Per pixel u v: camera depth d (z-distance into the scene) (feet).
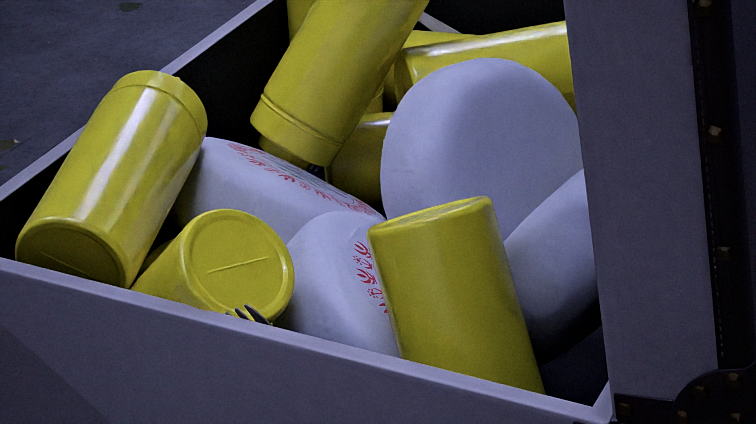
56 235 2.922
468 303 2.676
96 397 2.918
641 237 2.256
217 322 2.706
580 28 2.147
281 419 2.736
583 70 2.175
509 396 2.505
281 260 2.857
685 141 2.157
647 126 2.171
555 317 2.819
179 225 3.393
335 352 2.621
